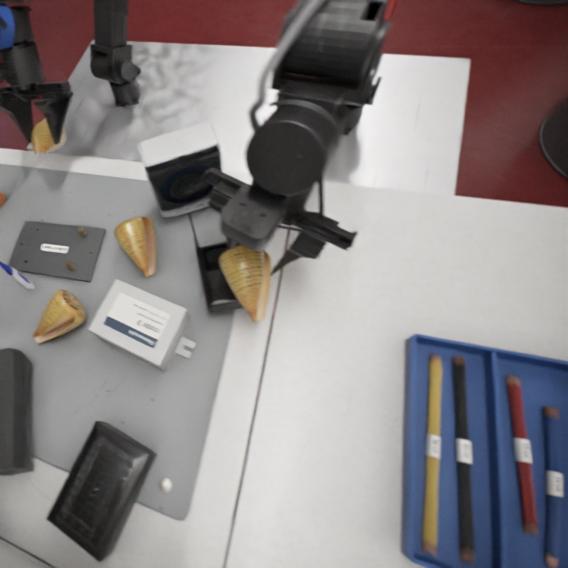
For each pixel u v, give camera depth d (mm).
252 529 432
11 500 510
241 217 344
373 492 419
